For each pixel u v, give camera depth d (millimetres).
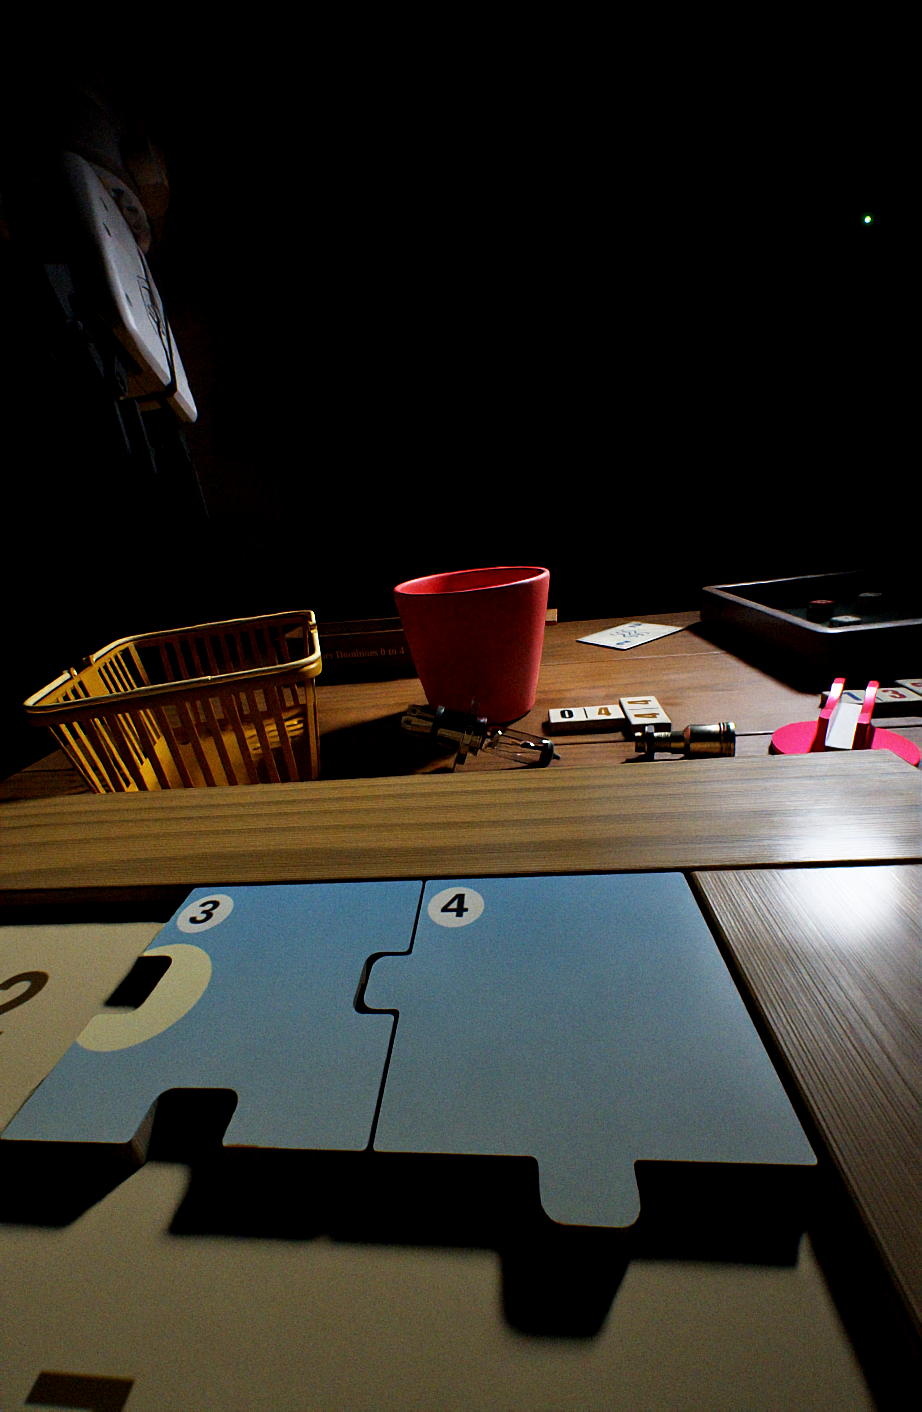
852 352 2336
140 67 1173
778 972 116
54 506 1682
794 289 1220
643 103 1071
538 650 373
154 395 324
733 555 1439
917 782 175
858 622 436
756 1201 87
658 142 1096
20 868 187
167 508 368
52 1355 79
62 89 282
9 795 363
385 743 372
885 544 2634
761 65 1068
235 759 368
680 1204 87
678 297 1202
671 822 170
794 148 1124
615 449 1307
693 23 1034
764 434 1331
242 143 1157
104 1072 112
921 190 2110
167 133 1115
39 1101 108
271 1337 78
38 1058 126
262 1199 94
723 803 176
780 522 2647
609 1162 87
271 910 153
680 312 1213
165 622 1348
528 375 1228
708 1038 104
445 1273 83
